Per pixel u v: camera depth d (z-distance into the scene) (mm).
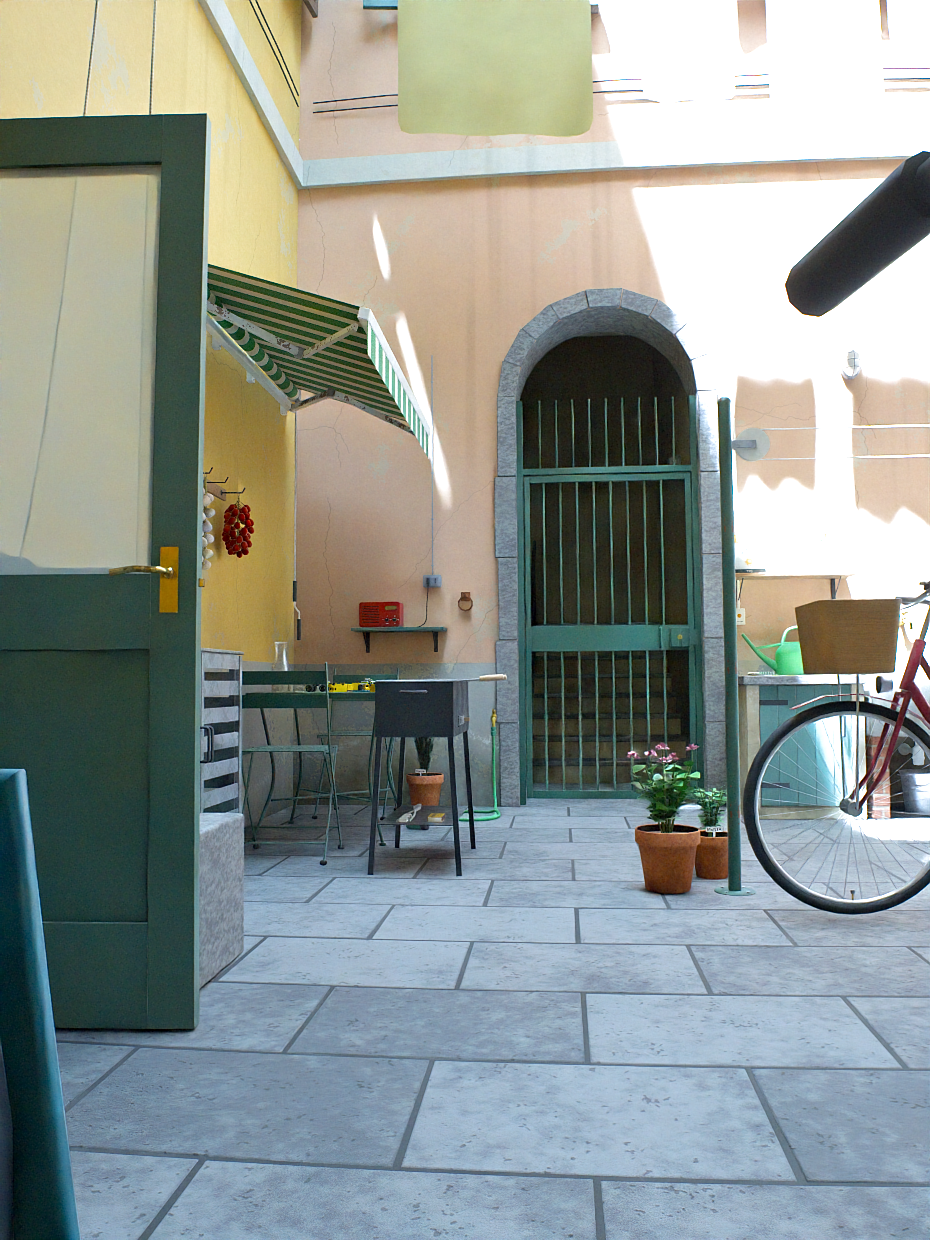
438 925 2891
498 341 5874
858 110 5072
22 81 2865
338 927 2865
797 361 5680
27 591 2038
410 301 5947
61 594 2038
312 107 6096
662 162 5798
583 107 5240
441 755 5753
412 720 3680
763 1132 1521
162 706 2025
